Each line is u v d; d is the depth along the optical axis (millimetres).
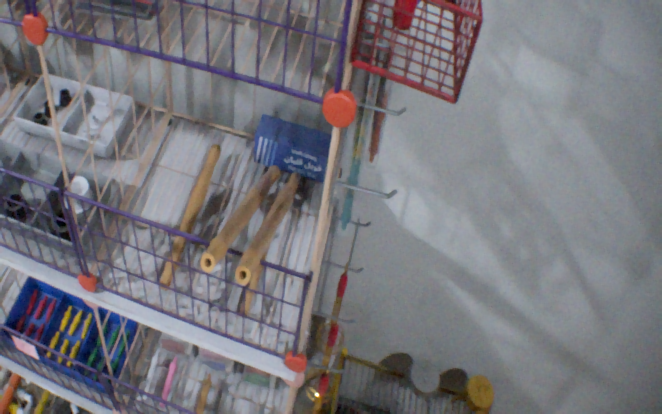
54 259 866
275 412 1187
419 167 1012
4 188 963
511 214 995
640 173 822
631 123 780
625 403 1177
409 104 942
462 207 1029
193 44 1025
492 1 777
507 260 1063
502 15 783
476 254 1084
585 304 1049
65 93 1106
